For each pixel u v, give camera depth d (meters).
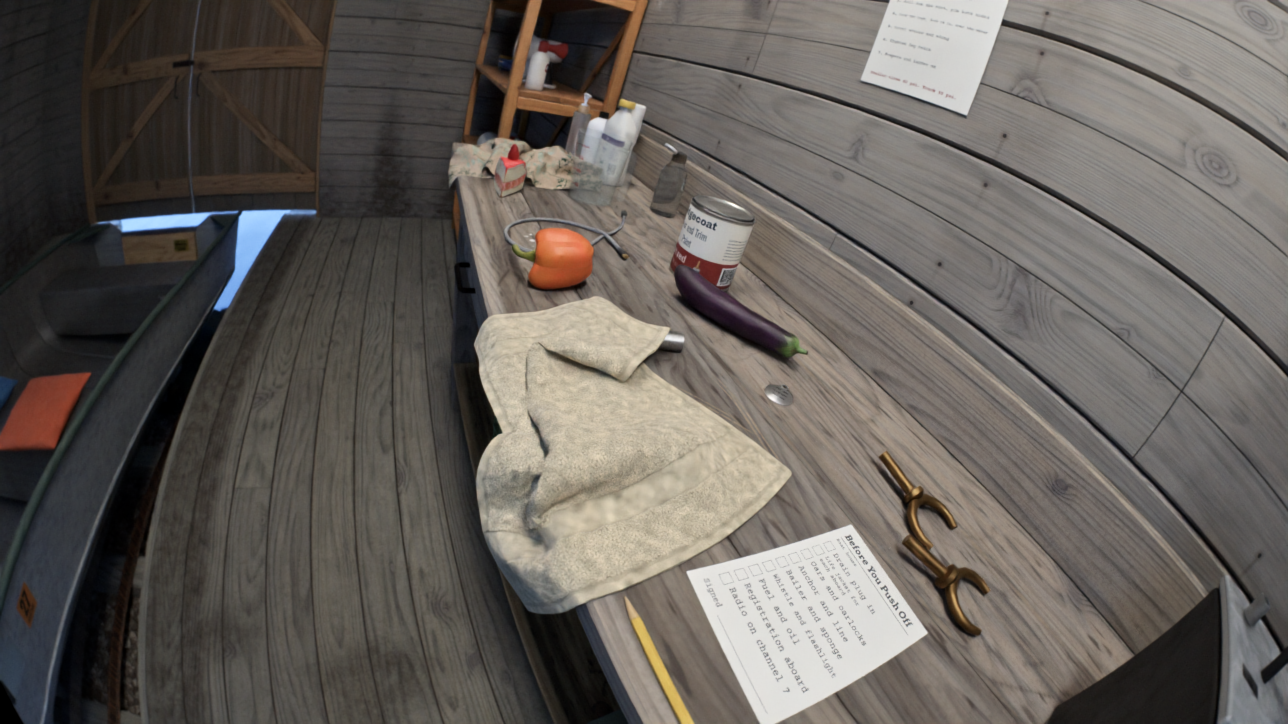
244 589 0.687
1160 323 0.336
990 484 0.493
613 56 1.509
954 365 0.544
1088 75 0.369
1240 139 0.210
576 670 0.744
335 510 1.007
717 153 1.022
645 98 1.306
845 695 0.245
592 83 1.675
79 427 0.380
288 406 1.202
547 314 0.528
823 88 0.749
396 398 1.439
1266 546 0.172
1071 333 0.437
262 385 1.211
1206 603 0.138
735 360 0.586
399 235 2.415
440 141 2.467
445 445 1.360
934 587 0.347
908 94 0.604
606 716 0.618
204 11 1.181
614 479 0.337
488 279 0.568
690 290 0.645
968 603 0.335
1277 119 0.153
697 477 0.362
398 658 0.768
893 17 0.600
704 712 0.220
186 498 0.755
